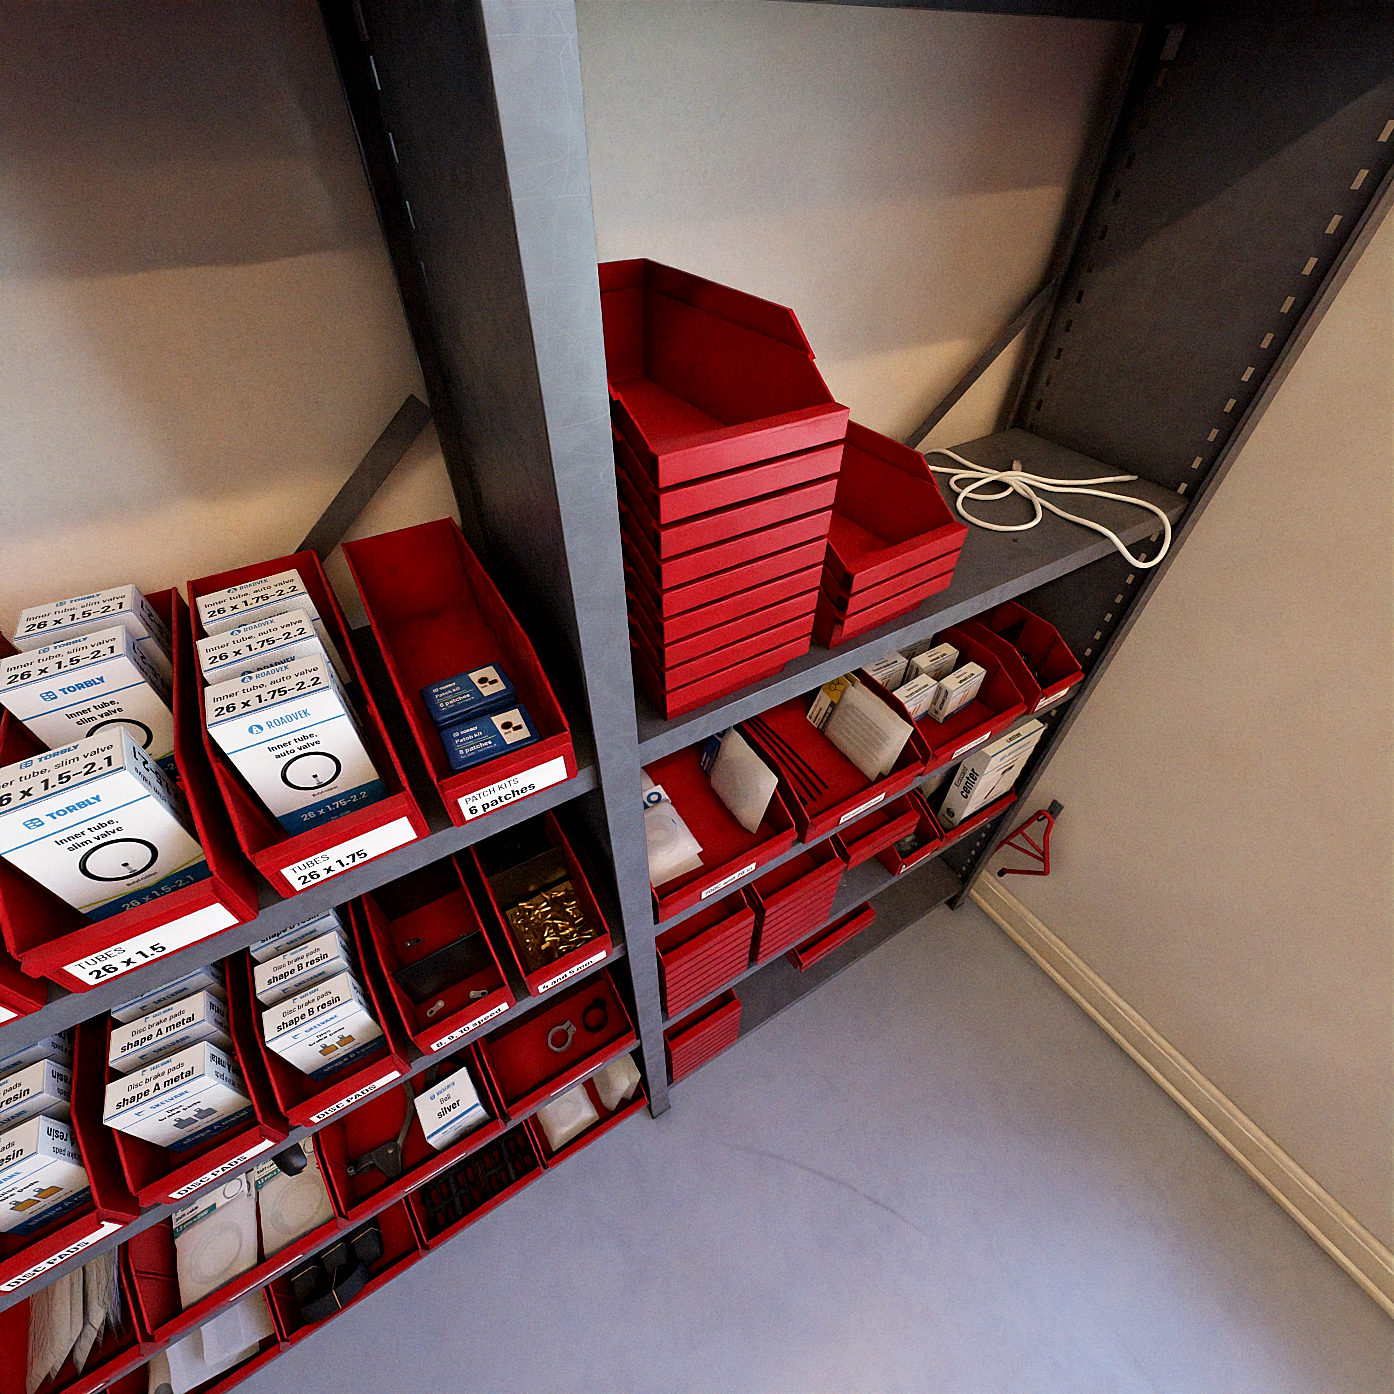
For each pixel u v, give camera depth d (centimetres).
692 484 41.2
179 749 42.4
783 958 149.1
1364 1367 109.5
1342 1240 117.7
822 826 85.3
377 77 43.0
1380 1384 108.1
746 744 87.5
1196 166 76.8
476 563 58.9
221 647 45.6
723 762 89.2
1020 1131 134.0
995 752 114.0
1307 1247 120.8
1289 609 91.0
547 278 29.5
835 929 135.5
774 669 62.0
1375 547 81.1
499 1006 71.2
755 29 57.7
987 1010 151.4
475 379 49.1
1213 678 102.9
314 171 48.4
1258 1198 126.0
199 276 48.6
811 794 94.6
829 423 44.0
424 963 68.8
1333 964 103.2
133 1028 60.0
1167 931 127.1
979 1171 129.0
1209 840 113.1
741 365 52.0
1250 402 80.5
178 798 43.5
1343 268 69.1
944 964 159.2
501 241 34.4
